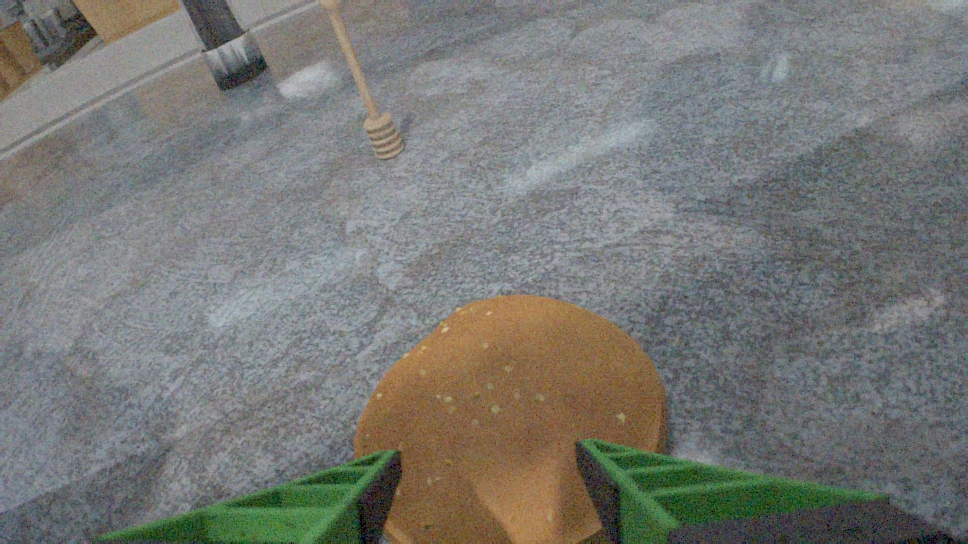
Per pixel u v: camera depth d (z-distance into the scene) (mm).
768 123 281
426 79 462
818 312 188
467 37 518
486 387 173
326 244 311
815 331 183
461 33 532
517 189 298
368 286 271
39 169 668
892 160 234
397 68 505
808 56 324
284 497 95
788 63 323
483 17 554
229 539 80
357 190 348
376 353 235
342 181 363
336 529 76
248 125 509
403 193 329
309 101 507
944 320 169
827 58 316
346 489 95
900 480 138
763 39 356
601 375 170
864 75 292
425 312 246
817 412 161
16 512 219
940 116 247
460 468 157
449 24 568
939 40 300
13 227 522
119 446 234
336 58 592
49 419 263
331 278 285
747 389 175
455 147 354
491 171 320
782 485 78
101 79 1063
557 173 299
